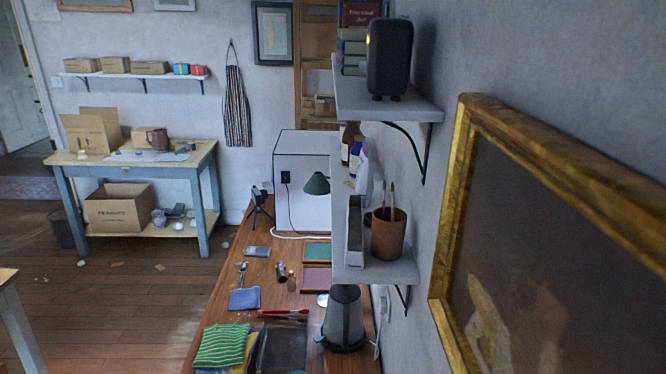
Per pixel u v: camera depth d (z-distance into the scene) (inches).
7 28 207.02
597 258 11.36
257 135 134.07
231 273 72.51
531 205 15.02
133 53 121.98
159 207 144.98
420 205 35.08
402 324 42.13
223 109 130.03
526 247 15.35
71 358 90.13
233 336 57.07
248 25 119.28
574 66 13.63
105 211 124.07
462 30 24.94
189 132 133.11
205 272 120.80
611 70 11.86
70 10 116.48
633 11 11.05
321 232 86.84
